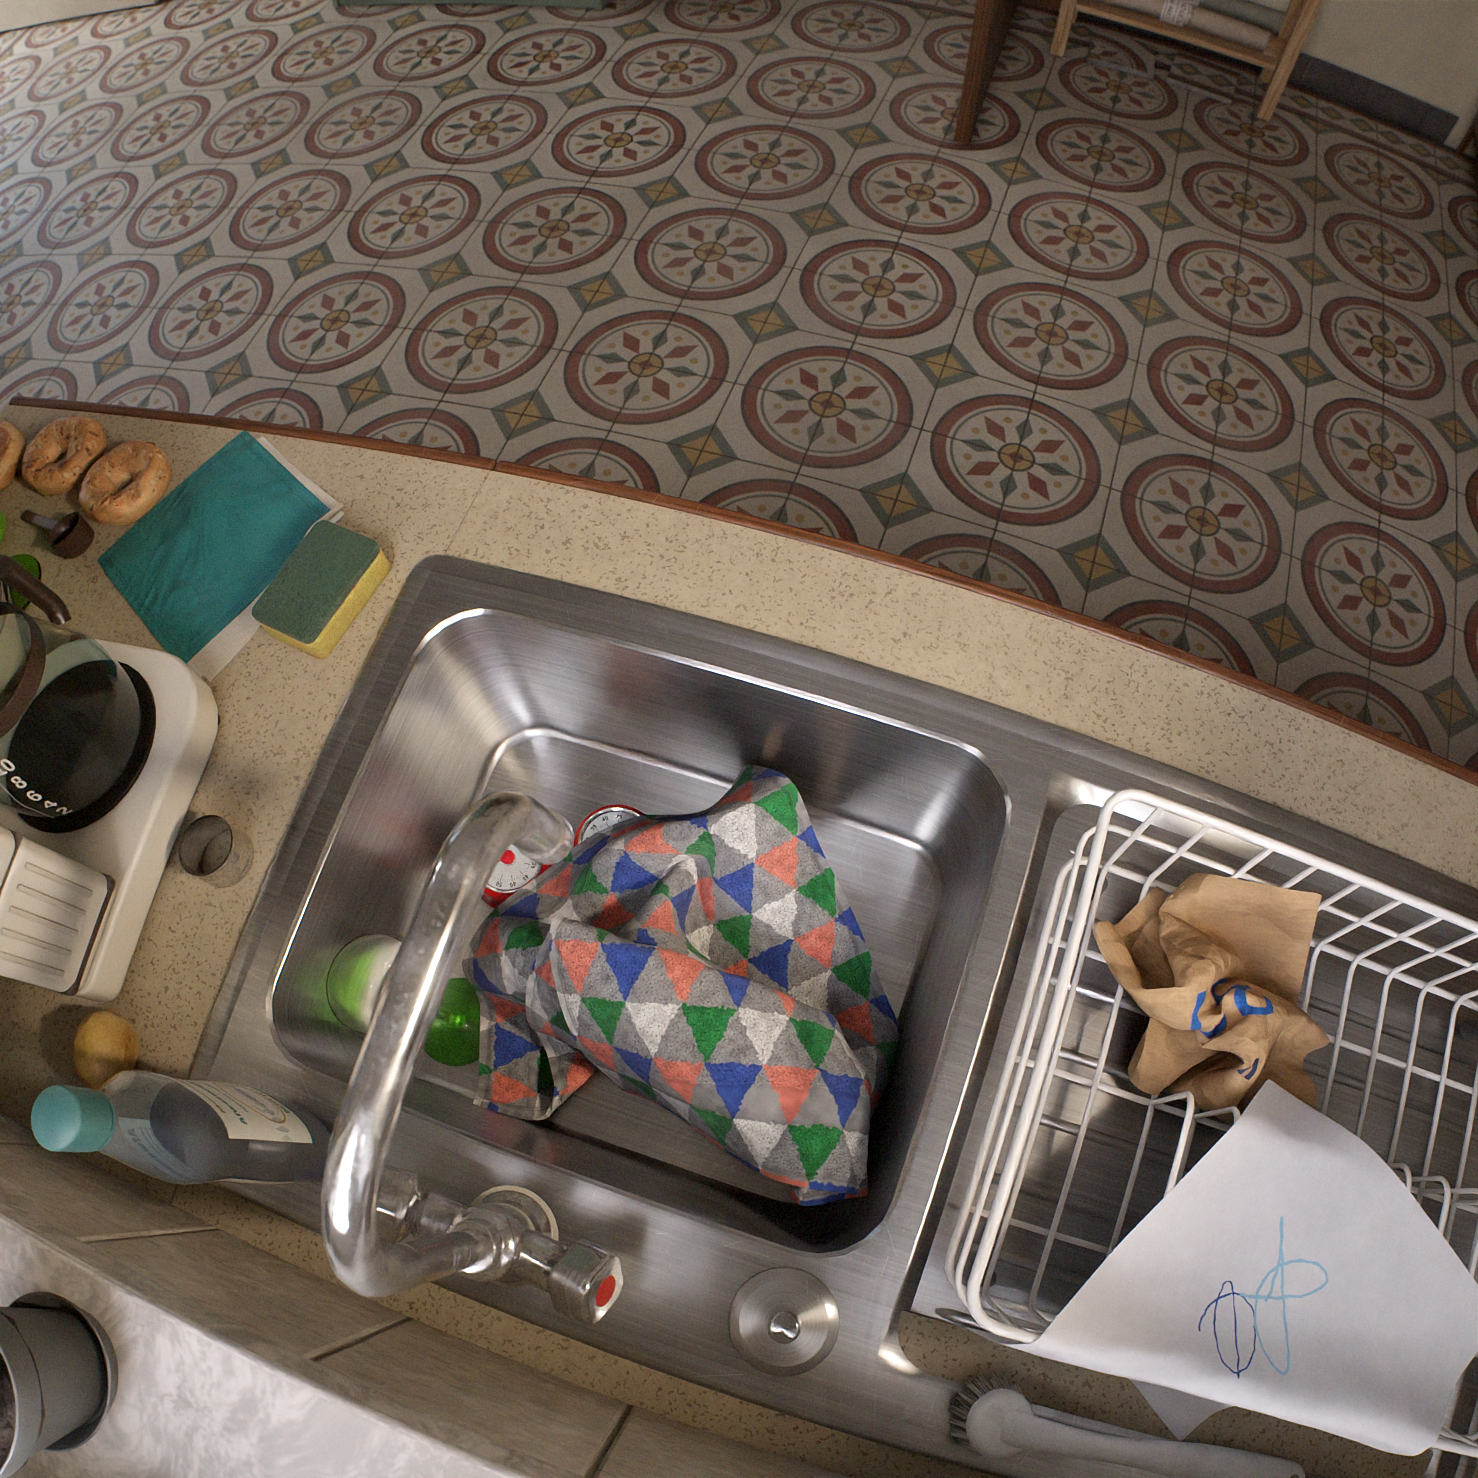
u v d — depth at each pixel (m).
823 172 1.912
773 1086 0.620
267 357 1.832
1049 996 0.601
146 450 0.674
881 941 0.780
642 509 0.673
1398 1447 0.424
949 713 0.633
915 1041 0.687
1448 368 1.790
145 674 0.611
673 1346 0.557
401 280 1.866
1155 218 1.878
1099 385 1.761
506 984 0.711
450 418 1.770
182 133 2.063
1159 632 1.641
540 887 0.753
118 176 2.036
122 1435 0.368
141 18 2.265
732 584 0.658
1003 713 0.631
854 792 0.751
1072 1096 0.588
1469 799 0.619
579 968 0.641
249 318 1.864
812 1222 0.689
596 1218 0.573
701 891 0.714
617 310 1.821
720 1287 0.564
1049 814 0.620
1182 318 1.806
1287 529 1.688
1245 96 2.009
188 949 0.614
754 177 1.912
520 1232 0.521
